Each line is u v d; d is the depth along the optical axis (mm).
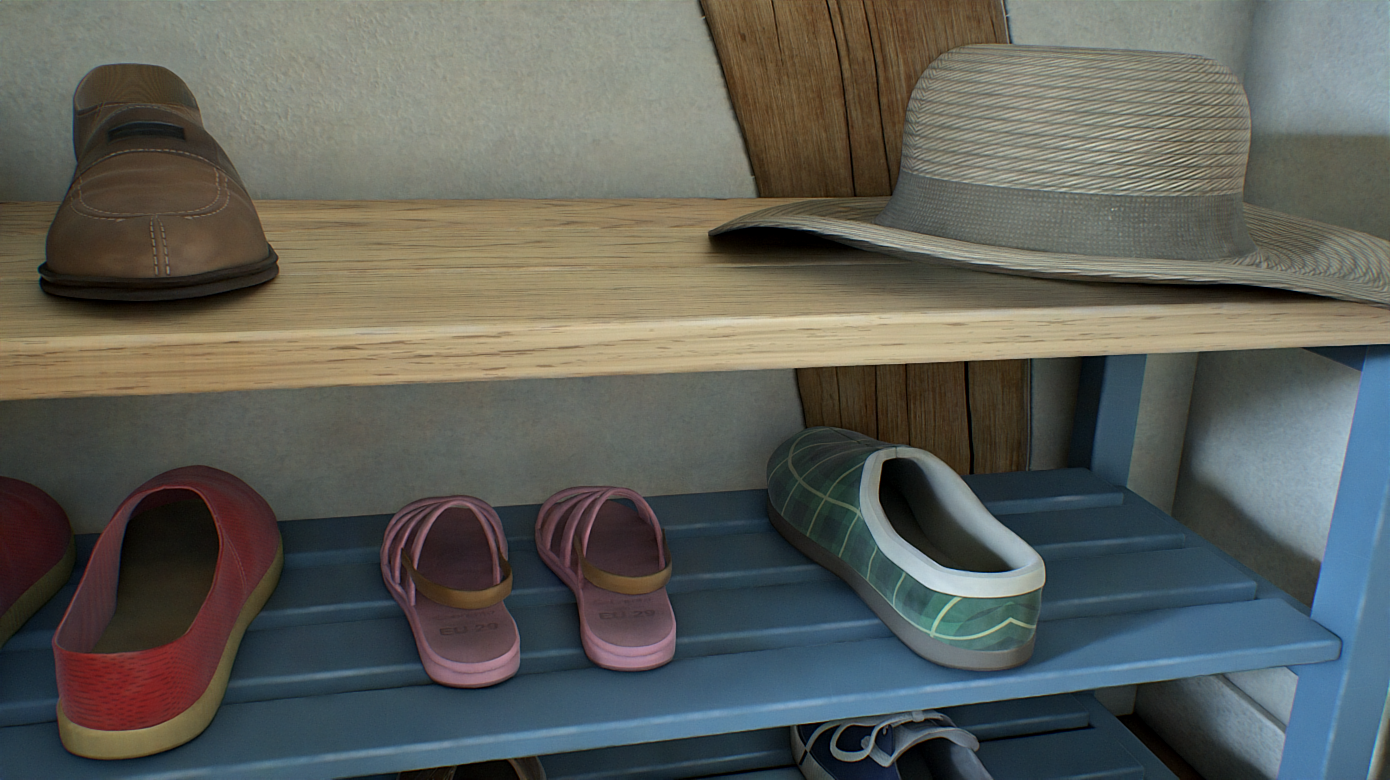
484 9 780
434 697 610
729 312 539
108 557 625
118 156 556
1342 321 614
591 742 594
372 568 742
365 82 775
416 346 499
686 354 530
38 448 791
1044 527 838
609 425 887
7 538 645
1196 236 614
